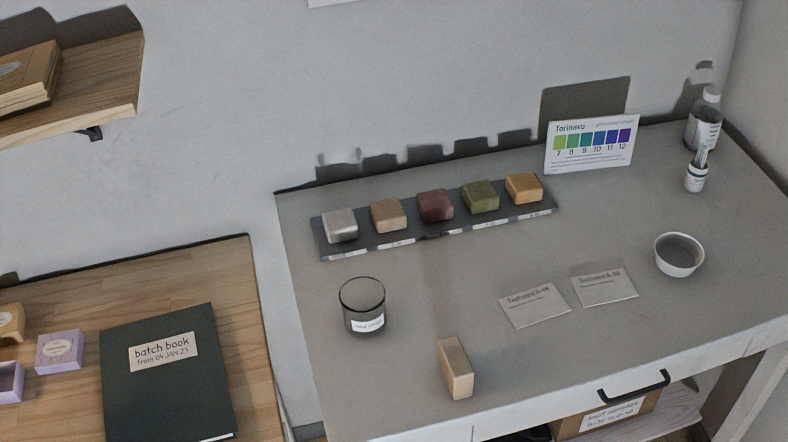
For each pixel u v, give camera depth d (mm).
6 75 770
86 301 1121
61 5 854
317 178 1196
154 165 1087
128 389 963
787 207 1098
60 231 1120
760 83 1171
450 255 1052
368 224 1098
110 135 1025
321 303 993
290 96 1069
